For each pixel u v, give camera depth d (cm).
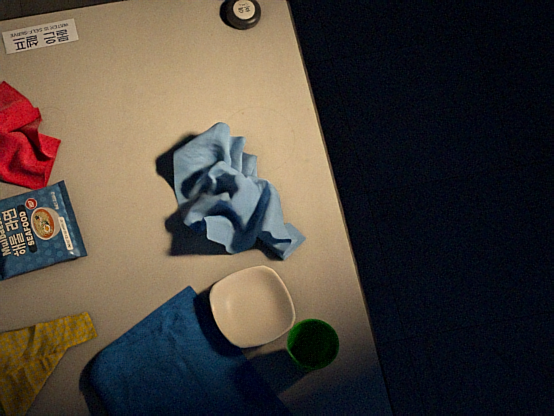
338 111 268.1
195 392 167.2
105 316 173.2
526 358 248.6
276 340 171.9
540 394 246.0
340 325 172.6
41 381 168.9
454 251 256.7
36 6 277.6
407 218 259.3
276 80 186.1
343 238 177.2
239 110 184.4
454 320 251.5
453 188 261.7
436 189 261.6
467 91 269.7
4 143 178.6
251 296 173.4
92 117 184.1
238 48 188.1
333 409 168.5
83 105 184.8
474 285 254.1
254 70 186.7
